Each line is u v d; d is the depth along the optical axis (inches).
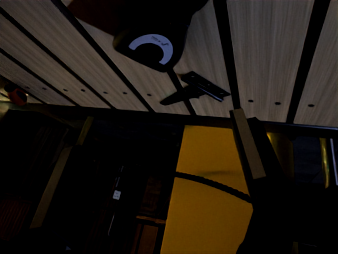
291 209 3.03
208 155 73.61
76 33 11.48
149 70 13.28
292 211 3.01
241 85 13.05
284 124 16.50
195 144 78.73
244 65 11.45
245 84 12.90
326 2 7.90
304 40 9.41
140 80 14.46
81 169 4.62
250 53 10.61
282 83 12.23
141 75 13.92
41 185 4.25
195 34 10.15
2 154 104.92
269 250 2.74
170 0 8.11
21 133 113.10
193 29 9.91
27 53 13.96
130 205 232.46
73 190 4.26
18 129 111.62
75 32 11.42
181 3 7.56
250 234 2.90
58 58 14.18
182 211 69.35
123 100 17.54
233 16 8.94
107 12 9.88
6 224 243.63
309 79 11.54
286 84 12.25
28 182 117.07
